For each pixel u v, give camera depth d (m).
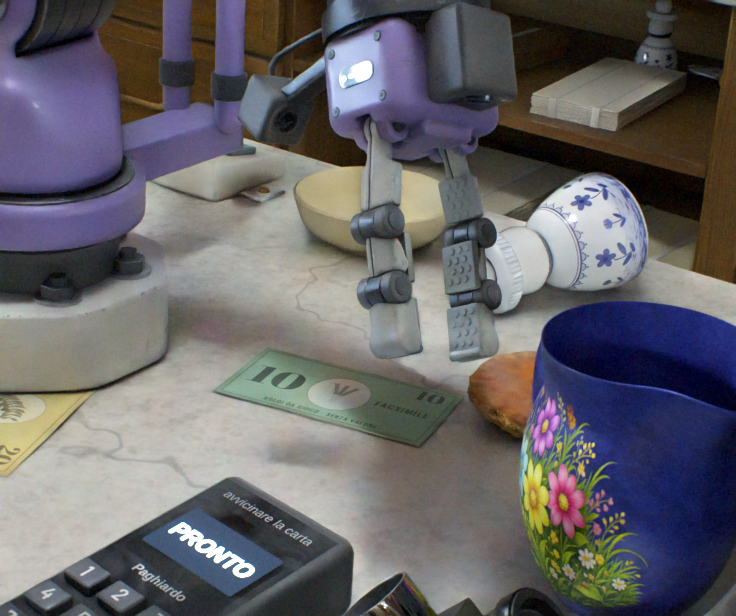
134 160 0.890
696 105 2.463
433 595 0.695
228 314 0.952
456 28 0.610
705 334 0.692
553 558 0.667
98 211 0.828
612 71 2.505
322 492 0.769
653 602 0.659
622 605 0.662
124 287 0.861
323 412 0.842
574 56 2.692
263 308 0.963
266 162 1.154
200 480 0.773
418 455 0.808
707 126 2.364
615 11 2.822
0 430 0.804
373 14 0.619
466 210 0.652
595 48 2.750
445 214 0.660
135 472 0.776
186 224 1.083
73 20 0.809
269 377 0.876
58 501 0.748
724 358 0.686
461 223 0.658
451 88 0.610
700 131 2.339
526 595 0.598
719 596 0.707
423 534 0.740
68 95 0.821
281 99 0.697
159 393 0.854
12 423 0.811
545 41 2.630
